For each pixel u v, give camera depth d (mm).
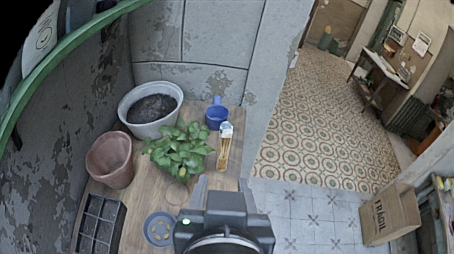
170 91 648
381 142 2301
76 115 384
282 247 1386
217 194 163
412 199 1256
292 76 2613
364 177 1896
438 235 921
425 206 1485
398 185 1297
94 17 204
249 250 119
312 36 3531
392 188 1261
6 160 96
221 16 496
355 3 2495
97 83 445
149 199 522
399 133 2484
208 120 652
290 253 1372
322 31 3370
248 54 629
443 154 939
